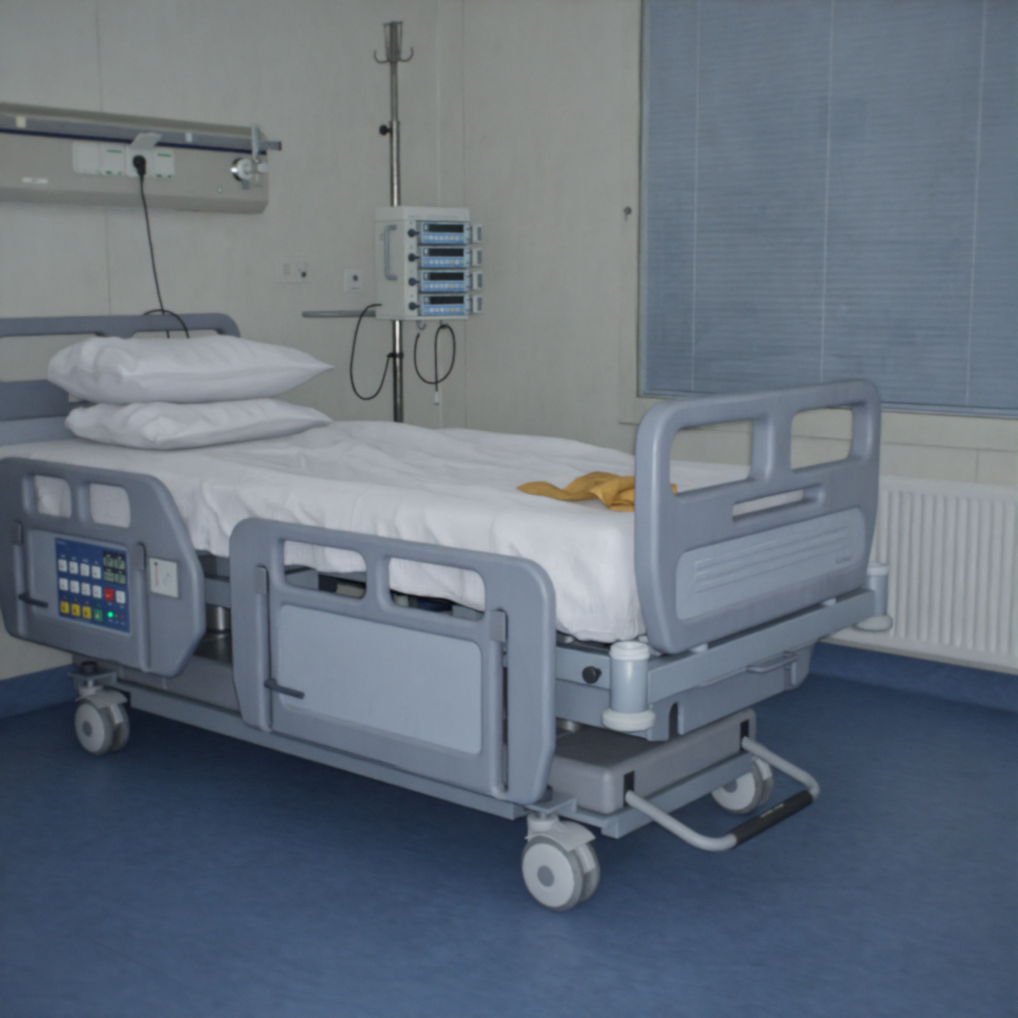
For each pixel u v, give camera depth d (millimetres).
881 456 4311
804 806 2991
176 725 4007
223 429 3683
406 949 2664
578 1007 2450
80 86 4109
